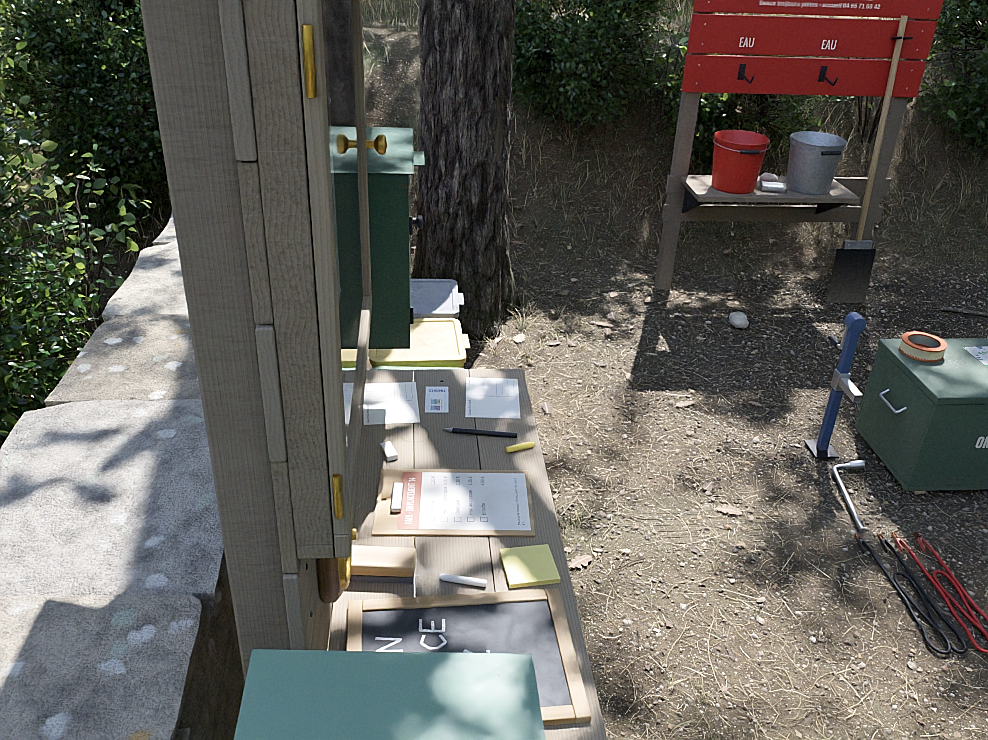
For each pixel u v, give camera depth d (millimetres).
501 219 3754
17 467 1428
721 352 3846
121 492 1388
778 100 4773
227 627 1300
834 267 4258
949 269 4788
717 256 4744
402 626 1170
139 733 1003
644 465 3076
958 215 5053
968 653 2373
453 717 707
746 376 3660
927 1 3796
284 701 701
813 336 4024
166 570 1246
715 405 3450
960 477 2949
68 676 1069
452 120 3462
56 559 1253
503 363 3672
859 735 2126
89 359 1753
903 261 4821
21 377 2398
